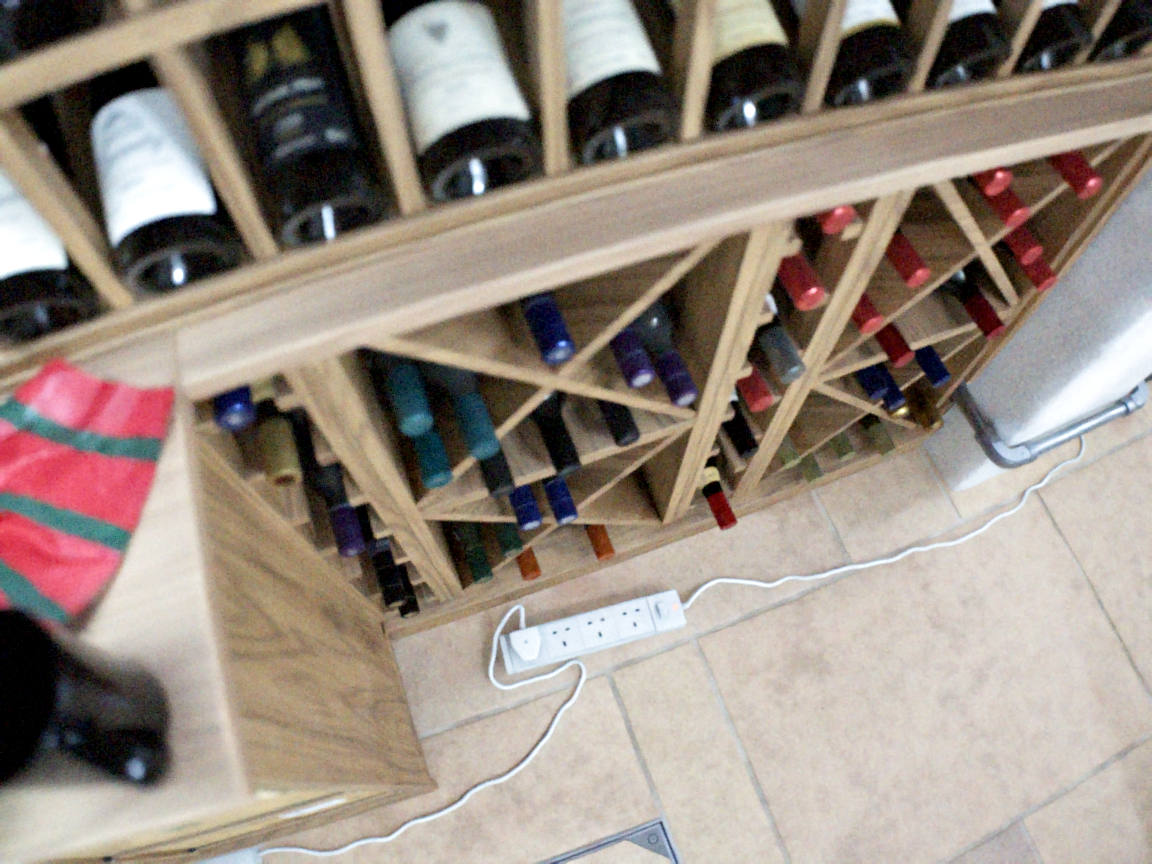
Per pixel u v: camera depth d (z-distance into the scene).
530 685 1.192
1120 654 1.170
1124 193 0.740
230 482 0.637
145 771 0.272
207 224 0.432
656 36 0.543
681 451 0.986
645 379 0.726
